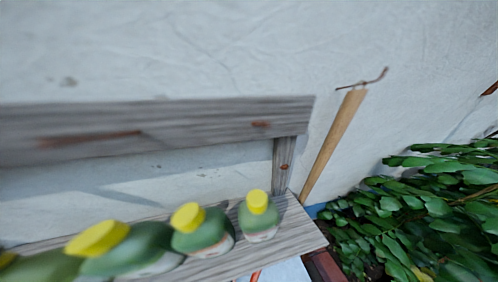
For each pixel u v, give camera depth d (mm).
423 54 214
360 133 322
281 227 273
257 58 156
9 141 107
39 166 174
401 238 364
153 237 162
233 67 156
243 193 372
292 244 238
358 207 516
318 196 568
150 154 206
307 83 195
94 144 126
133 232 154
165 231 183
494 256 226
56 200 218
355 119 281
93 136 86
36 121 103
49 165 177
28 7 96
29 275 133
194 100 123
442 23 187
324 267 580
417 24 179
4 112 95
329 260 605
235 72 160
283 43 153
